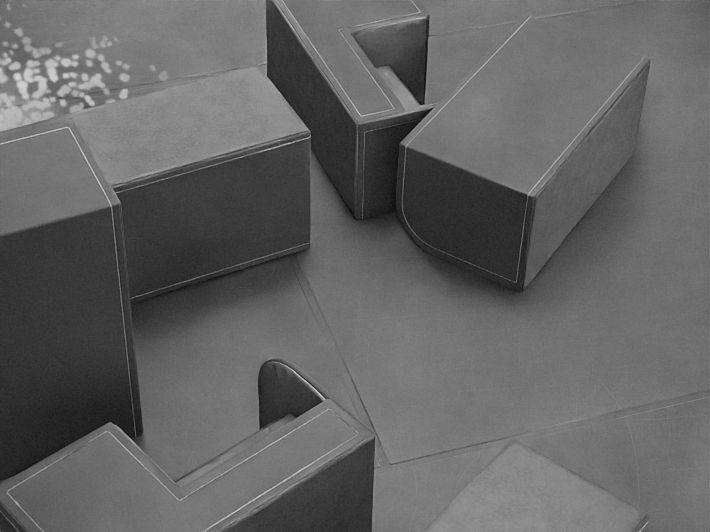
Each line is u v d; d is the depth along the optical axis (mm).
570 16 1017
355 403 773
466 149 814
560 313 820
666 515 725
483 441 756
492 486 638
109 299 694
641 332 811
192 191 790
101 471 656
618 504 633
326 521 684
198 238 810
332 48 879
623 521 626
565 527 624
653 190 893
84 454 663
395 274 839
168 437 754
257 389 778
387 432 759
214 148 789
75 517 639
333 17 901
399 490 733
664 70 976
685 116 943
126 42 988
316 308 821
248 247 829
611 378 787
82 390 720
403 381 783
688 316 820
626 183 897
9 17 1006
